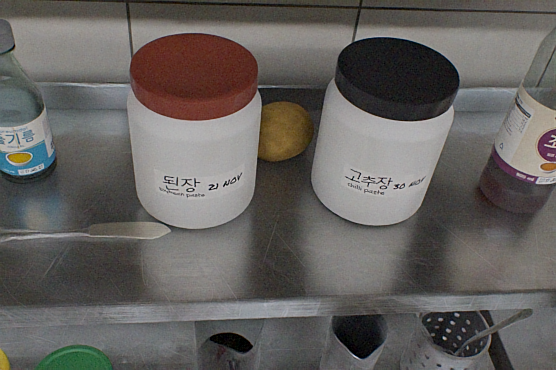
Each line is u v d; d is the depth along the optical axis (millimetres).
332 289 525
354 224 585
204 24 639
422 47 551
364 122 507
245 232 566
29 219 557
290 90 692
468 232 589
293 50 672
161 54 509
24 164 563
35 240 539
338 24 654
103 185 597
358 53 536
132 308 501
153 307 503
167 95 465
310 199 605
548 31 686
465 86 731
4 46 492
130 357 916
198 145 485
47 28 625
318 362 934
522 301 551
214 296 510
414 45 552
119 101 680
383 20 656
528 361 965
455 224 595
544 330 1011
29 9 609
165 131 482
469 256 566
